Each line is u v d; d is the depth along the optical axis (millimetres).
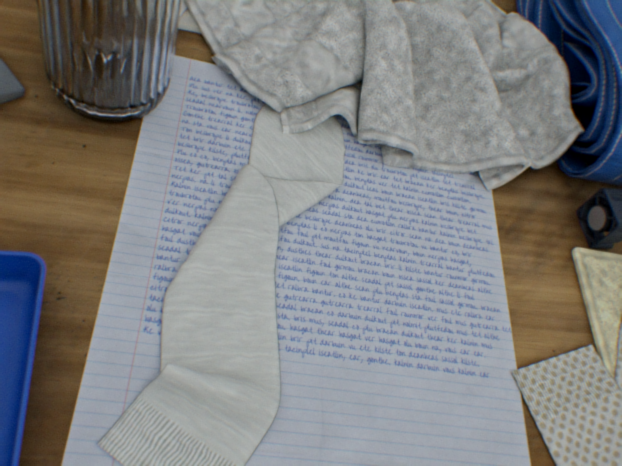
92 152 472
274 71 539
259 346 429
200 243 446
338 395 430
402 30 560
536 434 458
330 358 442
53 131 472
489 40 614
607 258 560
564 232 567
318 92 545
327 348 446
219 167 497
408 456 423
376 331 463
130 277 431
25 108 475
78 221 442
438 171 560
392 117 538
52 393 381
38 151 460
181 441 386
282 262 470
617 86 546
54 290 413
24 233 426
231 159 504
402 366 455
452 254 519
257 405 397
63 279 418
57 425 374
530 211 568
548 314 516
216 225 454
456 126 569
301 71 535
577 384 487
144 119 500
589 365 498
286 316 449
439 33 578
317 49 545
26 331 390
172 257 447
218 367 414
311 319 453
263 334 434
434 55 585
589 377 492
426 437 433
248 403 394
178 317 422
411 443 428
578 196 596
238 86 545
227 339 425
